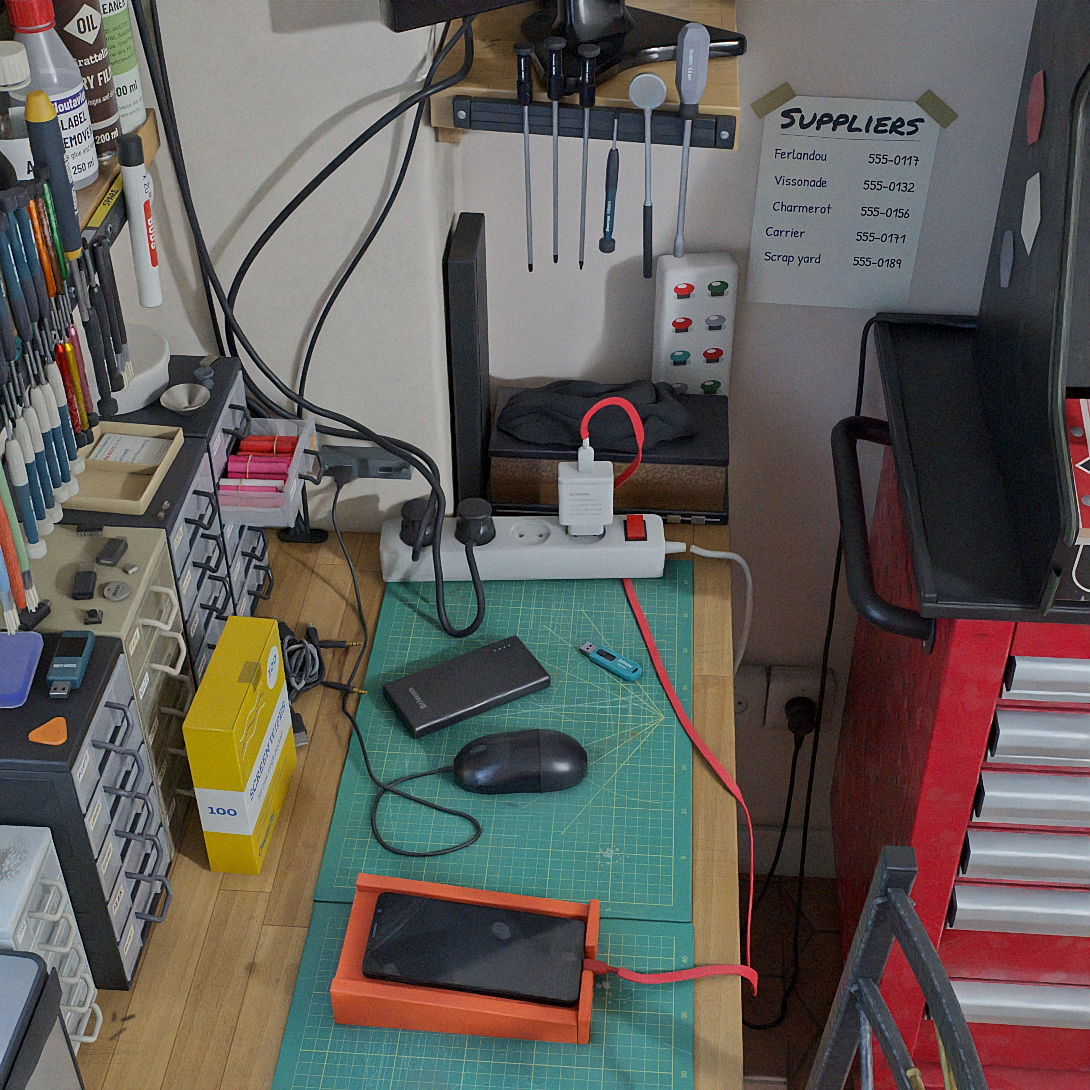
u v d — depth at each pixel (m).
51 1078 1.056
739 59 1.548
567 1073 1.157
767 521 1.889
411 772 1.388
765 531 1.899
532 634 1.527
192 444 1.351
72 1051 1.092
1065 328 1.305
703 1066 1.165
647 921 1.263
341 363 1.534
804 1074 2.011
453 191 1.571
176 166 1.388
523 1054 1.170
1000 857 1.541
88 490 1.298
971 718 1.424
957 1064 0.885
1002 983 1.700
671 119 1.313
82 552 1.236
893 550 1.698
